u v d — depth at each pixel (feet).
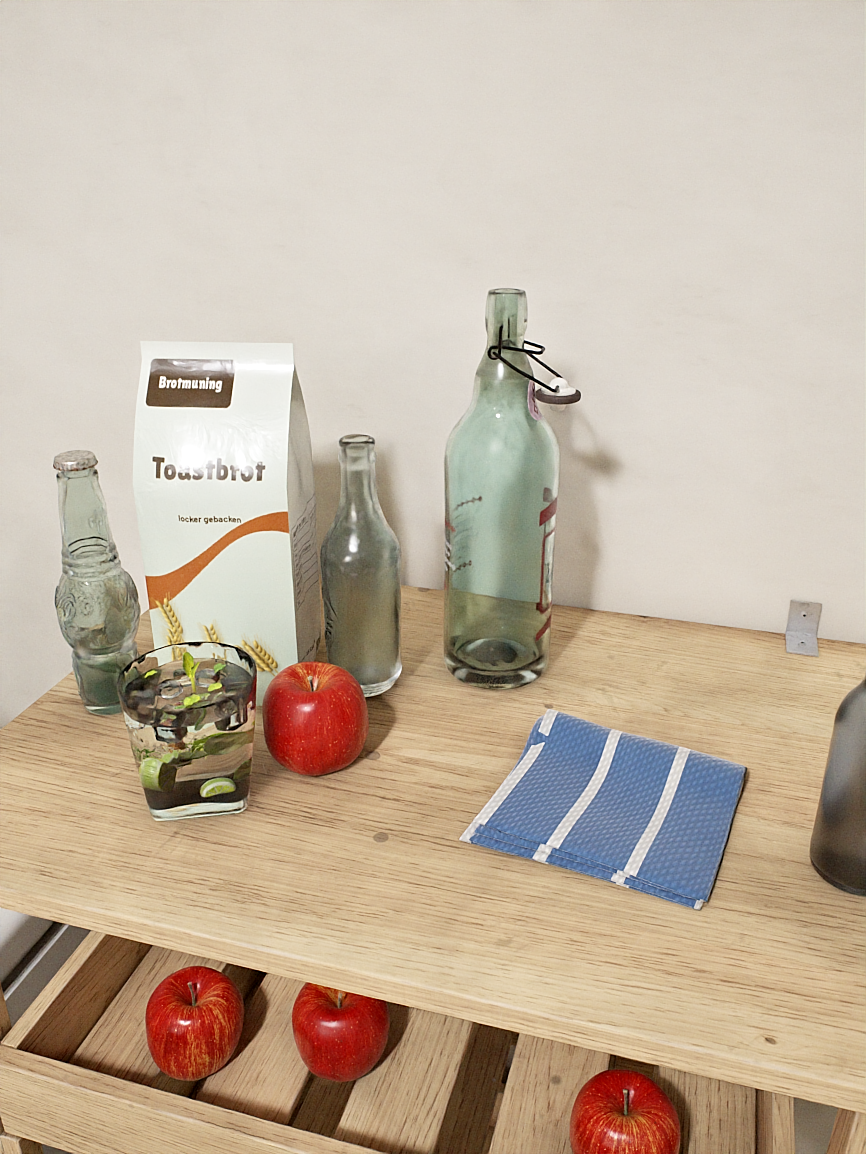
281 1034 2.593
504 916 1.872
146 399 2.316
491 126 2.577
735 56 2.362
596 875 1.959
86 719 2.479
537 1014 1.672
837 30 2.284
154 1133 2.201
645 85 2.440
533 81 2.506
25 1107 2.307
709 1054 1.601
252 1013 2.654
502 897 1.918
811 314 2.544
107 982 2.671
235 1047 2.500
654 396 2.739
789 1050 1.602
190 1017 2.403
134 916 1.870
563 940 1.818
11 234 3.093
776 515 2.777
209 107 2.761
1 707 3.953
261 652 2.445
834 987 1.719
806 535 2.776
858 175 2.390
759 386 2.651
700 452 2.766
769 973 1.747
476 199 2.661
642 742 2.288
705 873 1.951
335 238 2.811
